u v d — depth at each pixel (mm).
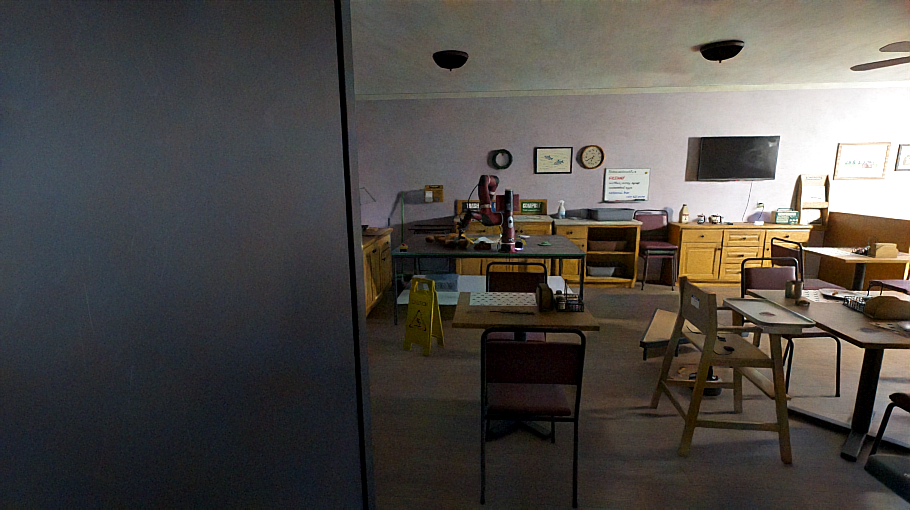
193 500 262
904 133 5484
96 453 197
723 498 2030
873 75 5043
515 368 1884
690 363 3455
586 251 5578
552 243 4711
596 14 2994
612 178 5879
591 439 2488
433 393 3025
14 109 162
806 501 2007
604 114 5744
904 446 2335
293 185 392
